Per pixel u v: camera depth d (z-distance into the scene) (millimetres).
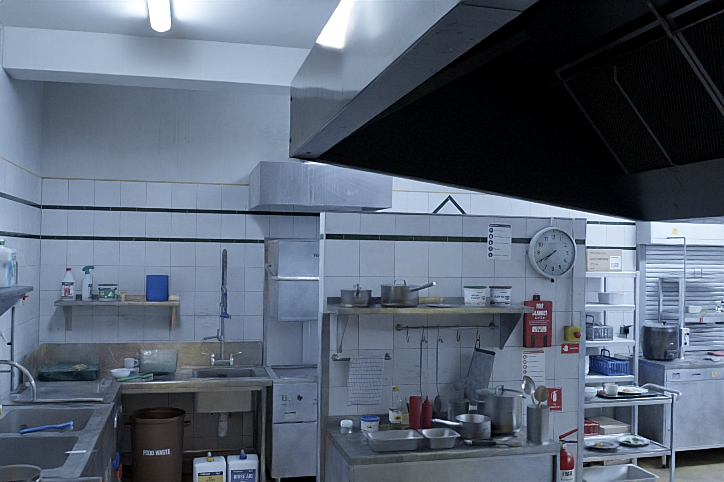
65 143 5503
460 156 2075
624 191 2146
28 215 5008
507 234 4068
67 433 3436
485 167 2094
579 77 1957
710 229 6682
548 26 1902
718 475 5756
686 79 1626
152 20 3882
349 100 1226
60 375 4866
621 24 1669
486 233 4038
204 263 5748
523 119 2126
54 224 5469
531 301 4056
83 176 5533
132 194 5616
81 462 2959
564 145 2159
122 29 4294
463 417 3672
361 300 3586
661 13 1603
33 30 4261
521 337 4084
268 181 4975
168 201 5684
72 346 5443
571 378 4162
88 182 5535
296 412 5143
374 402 3771
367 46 1116
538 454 3446
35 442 3359
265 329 5795
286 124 5934
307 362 5837
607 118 1979
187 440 5697
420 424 3858
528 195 2127
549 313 4079
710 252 6902
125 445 5578
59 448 3385
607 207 2194
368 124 1879
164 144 5689
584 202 2174
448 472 3334
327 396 3798
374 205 5162
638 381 6285
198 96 5759
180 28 4271
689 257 6840
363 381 3752
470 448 3384
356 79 1185
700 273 6884
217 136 5793
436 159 2056
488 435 3533
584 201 2174
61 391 4349
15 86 4558
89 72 4340
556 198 2150
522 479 3453
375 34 1069
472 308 3690
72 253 5499
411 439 3332
